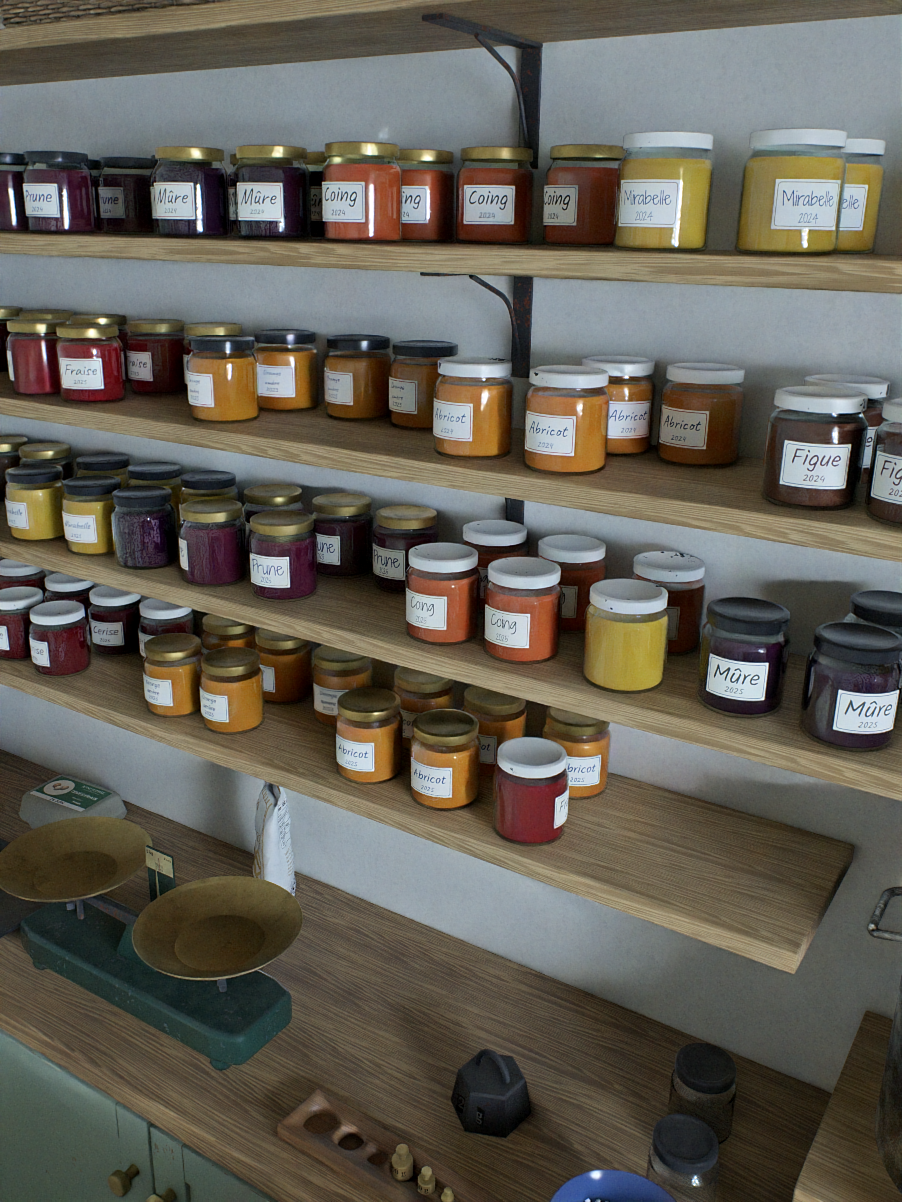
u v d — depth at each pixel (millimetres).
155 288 1565
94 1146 1393
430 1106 1277
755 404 1139
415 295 1330
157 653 1454
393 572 1337
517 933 1520
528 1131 1244
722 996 1361
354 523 1382
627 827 1234
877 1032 1216
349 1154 1185
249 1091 1295
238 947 1333
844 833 1214
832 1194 1010
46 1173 1488
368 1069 1331
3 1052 1445
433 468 1098
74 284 1655
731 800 1280
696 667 1142
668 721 1029
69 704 1555
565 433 1031
